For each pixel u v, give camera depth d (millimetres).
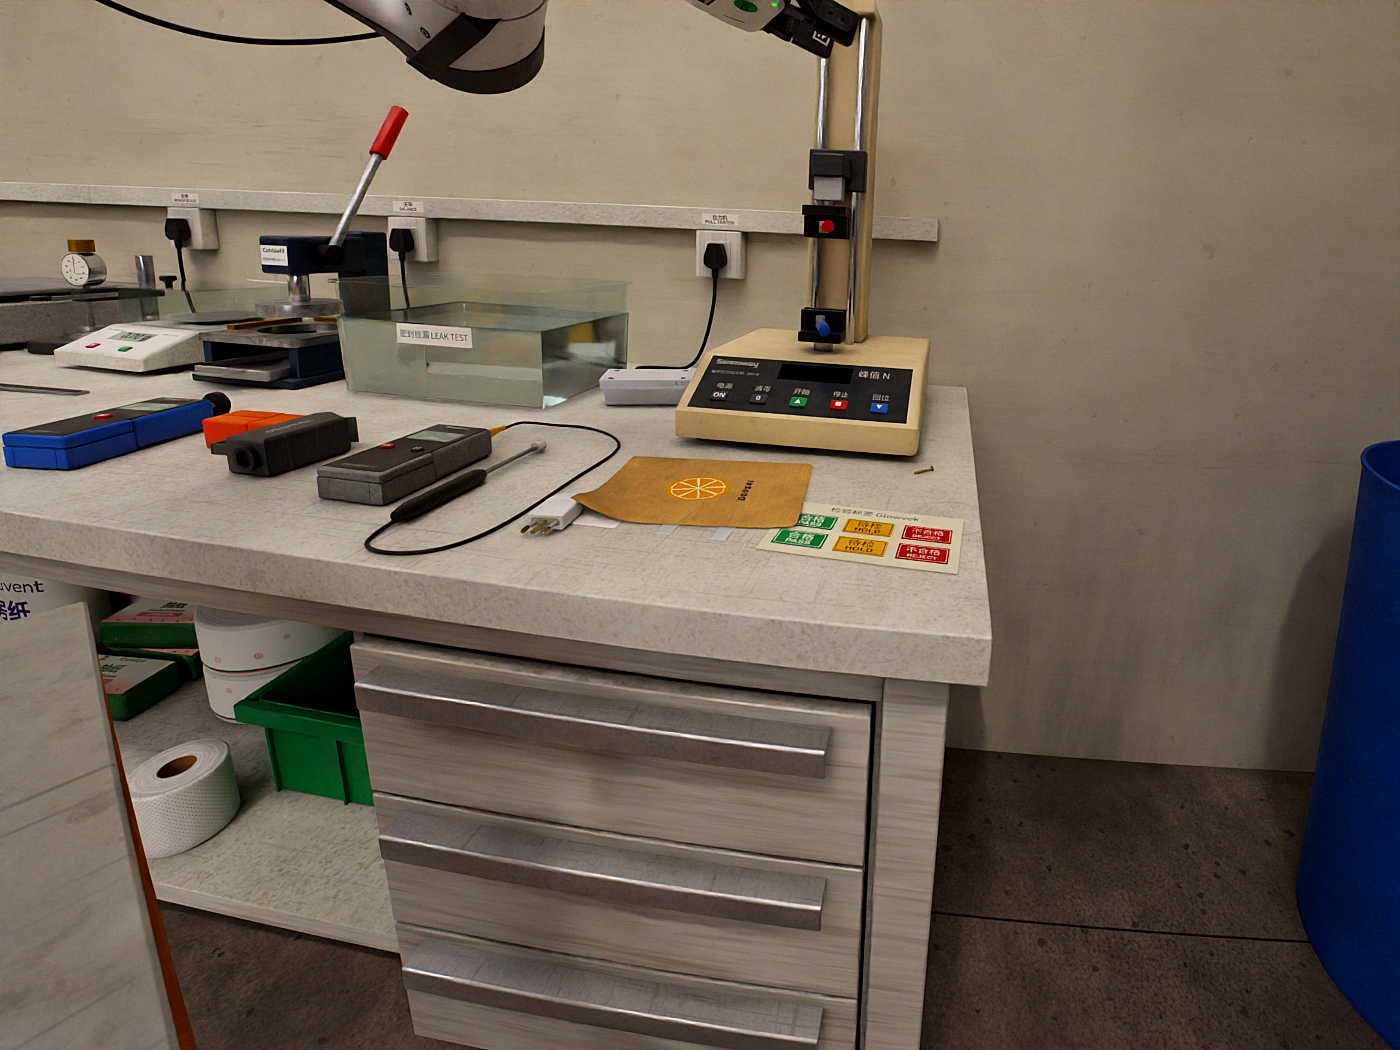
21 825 199
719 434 742
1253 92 1051
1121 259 1109
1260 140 1062
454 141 1160
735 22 565
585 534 514
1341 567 1164
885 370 807
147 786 742
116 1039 147
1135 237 1101
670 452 723
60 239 1256
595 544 499
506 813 492
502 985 495
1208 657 1210
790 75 1101
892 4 1071
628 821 484
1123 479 1167
